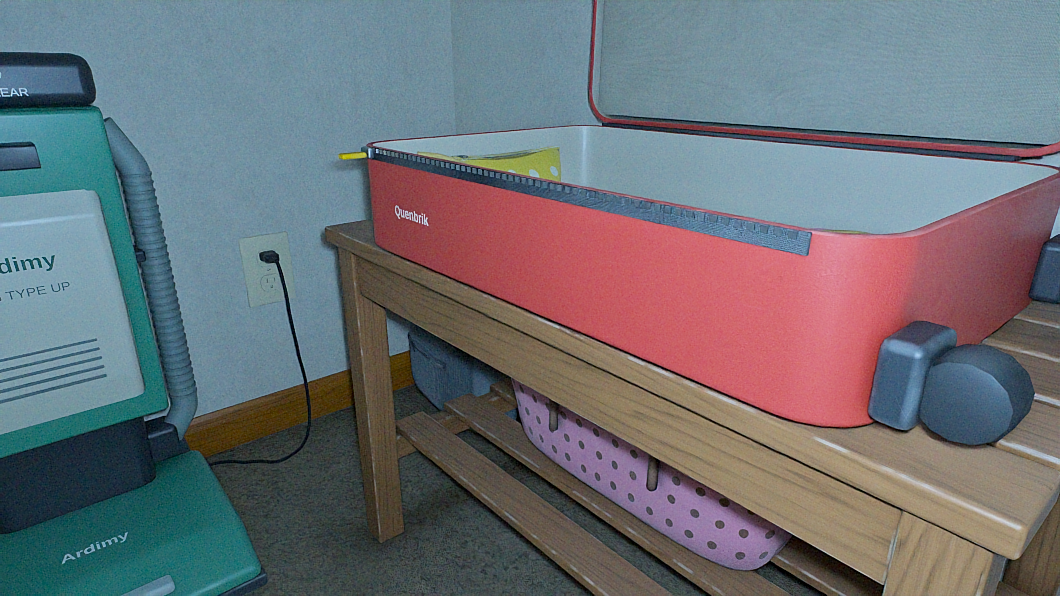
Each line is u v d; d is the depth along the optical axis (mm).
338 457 1122
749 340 344
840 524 360
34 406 746
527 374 558
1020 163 506
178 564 796
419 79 1214
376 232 655
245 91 1024
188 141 990
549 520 717
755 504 402
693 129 732
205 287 1062
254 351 1144
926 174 557
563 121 1056
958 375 288
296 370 1206
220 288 1078
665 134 753
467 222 523
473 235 521
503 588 842
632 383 461
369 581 855
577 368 504
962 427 292
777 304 326
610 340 426
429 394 1188
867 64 591
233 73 1006
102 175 737
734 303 346
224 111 1012
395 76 1181
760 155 668
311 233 1155
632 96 800
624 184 818
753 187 682
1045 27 494
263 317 1139
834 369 319
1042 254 468
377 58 1150
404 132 1222
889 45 574
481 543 921
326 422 1232
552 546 679
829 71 617
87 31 879
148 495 888
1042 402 386
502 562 886
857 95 602
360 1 1105
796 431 350
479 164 645
